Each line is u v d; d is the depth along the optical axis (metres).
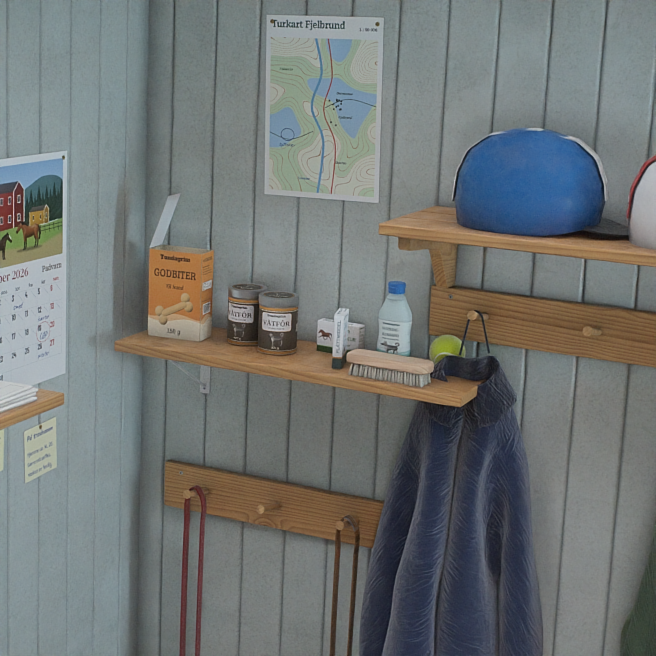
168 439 3.047
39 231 2.646
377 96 2.720
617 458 2.651
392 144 2.730
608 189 2.572
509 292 2.681
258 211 2.867
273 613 3.015
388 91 2.711
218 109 2.864
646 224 2.328
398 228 2.458
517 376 2.703
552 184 2.386
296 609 2.990
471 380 2.629
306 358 2.731
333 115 2.763
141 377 3.045
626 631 2.662
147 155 2.949
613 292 2.601
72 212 2.737
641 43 2.505
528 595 2.669
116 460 2.996
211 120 2.876
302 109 2.788
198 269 2.791
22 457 2.691
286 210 2.841
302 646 3.000
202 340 2.832
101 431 2.929
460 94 2.654
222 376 2.966
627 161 2.550
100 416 2.919
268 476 2.963
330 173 2.787
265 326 2.738
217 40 2.839
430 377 2.636
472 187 2.442
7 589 2.708
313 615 2.976
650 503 2.640
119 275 2.916
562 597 2.743
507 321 2.672
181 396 3.016
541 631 2.716
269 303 2.724
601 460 2.664
